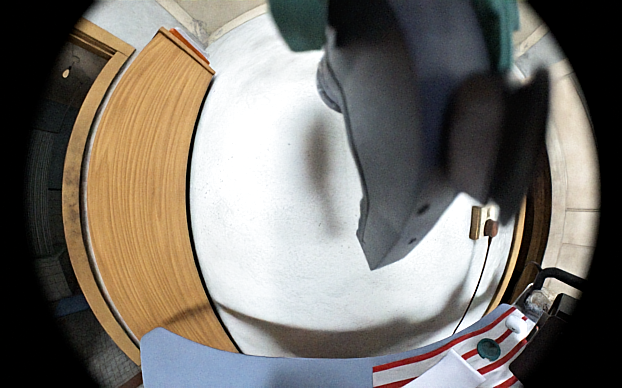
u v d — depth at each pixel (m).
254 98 0.272
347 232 0.220
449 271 0.161
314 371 0.090
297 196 0.240
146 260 0.132
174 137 0.236
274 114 0.256
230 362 0.079
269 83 0.264
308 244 0.234
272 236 0.249
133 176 0.125
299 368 0.096
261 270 0.255
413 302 0.178
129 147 0.103
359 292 0.210
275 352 0.252
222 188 0.281
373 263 0.069
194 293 0.243
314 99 0.237
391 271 0.199
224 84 0.310
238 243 0.269
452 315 0.132
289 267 0.241
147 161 0.162
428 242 0.183
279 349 0.248
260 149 0.259
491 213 0.109
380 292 0.200
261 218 0.255
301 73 0.246
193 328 0.168
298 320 0.235
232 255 0.274
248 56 0.298
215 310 0.310
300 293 0.235
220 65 0.340
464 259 0.151
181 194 0.280
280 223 0.246
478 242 0.140
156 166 0.191
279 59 0.264
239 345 0.296
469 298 0.122
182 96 0.220
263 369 0.084
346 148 0.223
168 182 0.234
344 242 0.221
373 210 0.058
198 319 0.206
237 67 0.305
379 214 0.052
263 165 0.256
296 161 0.242
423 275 0.180
